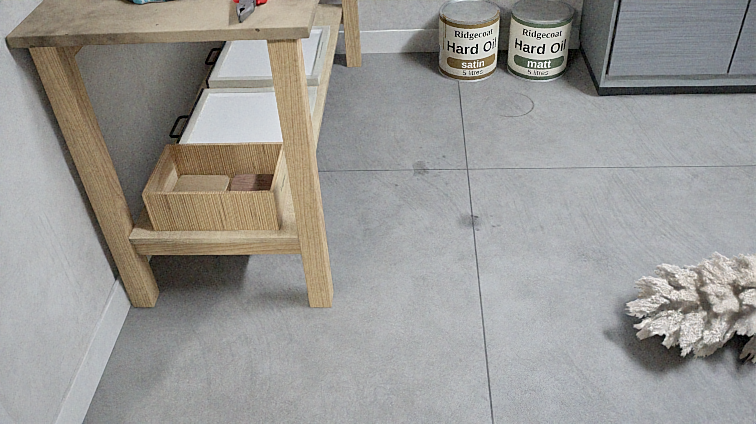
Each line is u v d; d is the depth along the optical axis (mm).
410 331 1624
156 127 1943
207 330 1655
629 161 2098
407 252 1833
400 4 2600
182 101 2161
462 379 1512
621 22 2173
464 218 1929
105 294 1613
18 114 1262
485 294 1703
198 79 2321
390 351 1581
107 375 1564
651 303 1558
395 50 2713
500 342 1586
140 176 1827
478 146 2196
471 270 1770
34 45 1221
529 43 2408
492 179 2060
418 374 1528
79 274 1489
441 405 1463
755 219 1867
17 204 1257
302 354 1586
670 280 1557
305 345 1606
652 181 2017
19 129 1265
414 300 1699
